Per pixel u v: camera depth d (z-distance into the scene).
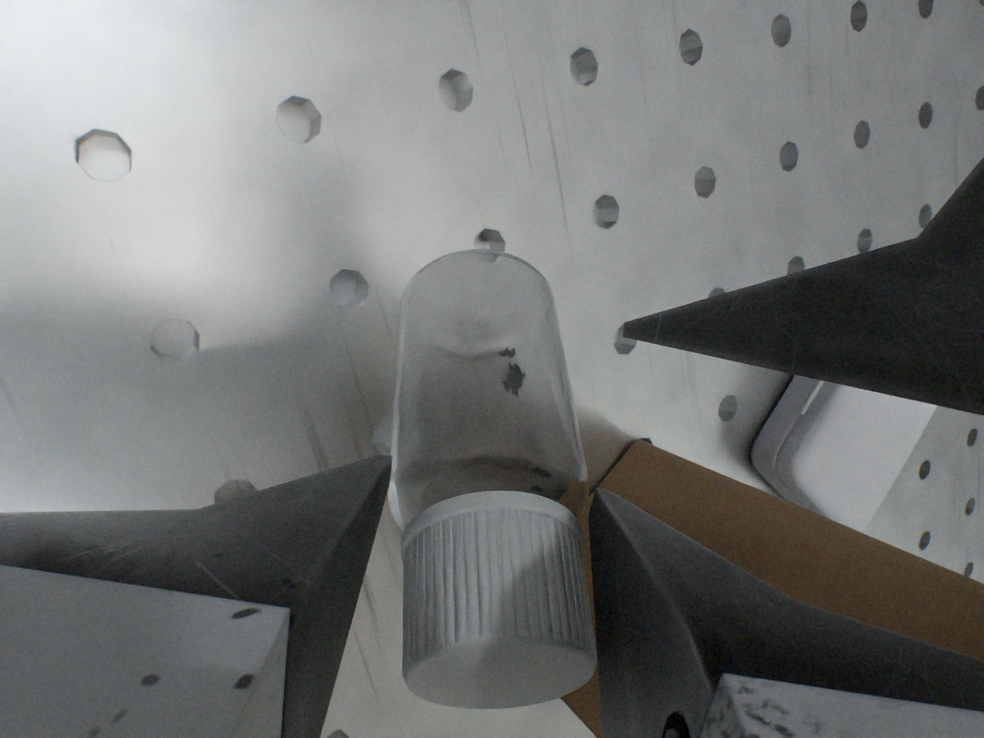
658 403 0.276
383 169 0.202
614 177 0.244
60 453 0.174
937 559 0.421
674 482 0.244
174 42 0.169
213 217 0.181
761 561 0.202
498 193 0.222
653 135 0.249
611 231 0.248
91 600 0.052
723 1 0.253
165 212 0.176
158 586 0.058
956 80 0.335
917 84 0.320
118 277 0.173
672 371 0.277
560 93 0.226
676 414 0.283
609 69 0.234
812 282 0.079
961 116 0.343
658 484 0.248
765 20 0.265
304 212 0.193
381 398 0.215
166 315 0.180
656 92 0.246
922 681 0.063
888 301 0.072
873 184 0.318
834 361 0.077
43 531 0.063
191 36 0.171
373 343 0.211
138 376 0.180
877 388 0.073
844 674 0.062
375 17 0.192
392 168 0.203
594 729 0.197
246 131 0.181
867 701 0.056
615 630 0.090
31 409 0.169
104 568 0.060
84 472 0.178
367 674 0.232
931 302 0.068
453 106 0.221
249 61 0.179
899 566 0.178
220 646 0.050
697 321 0.093
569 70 0.240
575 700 0.207
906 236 0.339
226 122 0.179
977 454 0.420
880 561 0.181
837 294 0.076
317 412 0.206
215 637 0.051
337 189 0.196
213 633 0.051
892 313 0.071
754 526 0.212
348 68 0.191
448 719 0.254
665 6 0.241
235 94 0.178
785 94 0.278
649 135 0.248
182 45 0.170
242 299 0.189
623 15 0.233
